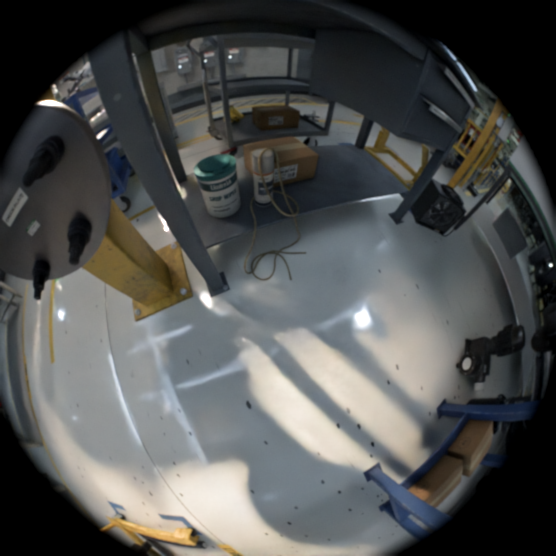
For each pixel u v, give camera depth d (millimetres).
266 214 611
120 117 111
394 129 303
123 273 445
